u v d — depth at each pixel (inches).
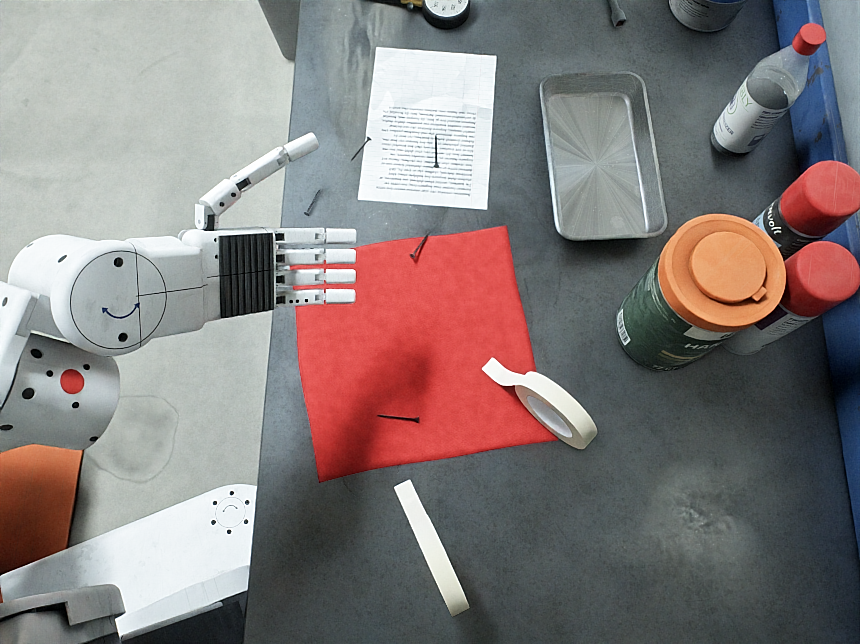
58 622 25.81
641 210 35.70
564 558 31.05
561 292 34.79
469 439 32.51
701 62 38.94
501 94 38.17
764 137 35.81
